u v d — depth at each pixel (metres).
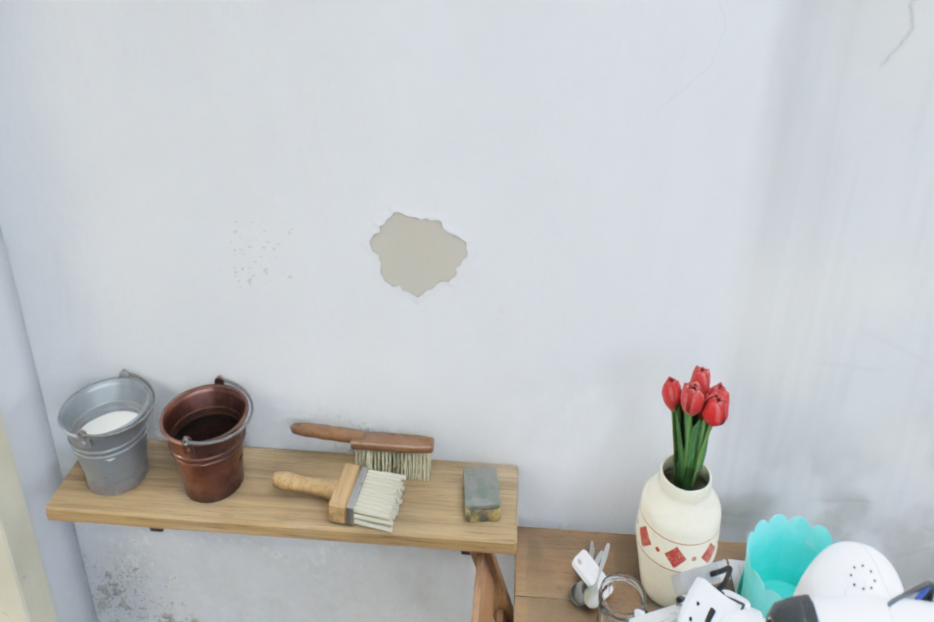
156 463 1.504
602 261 1.348
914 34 1.168
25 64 1.270
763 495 1.527
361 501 1.389
